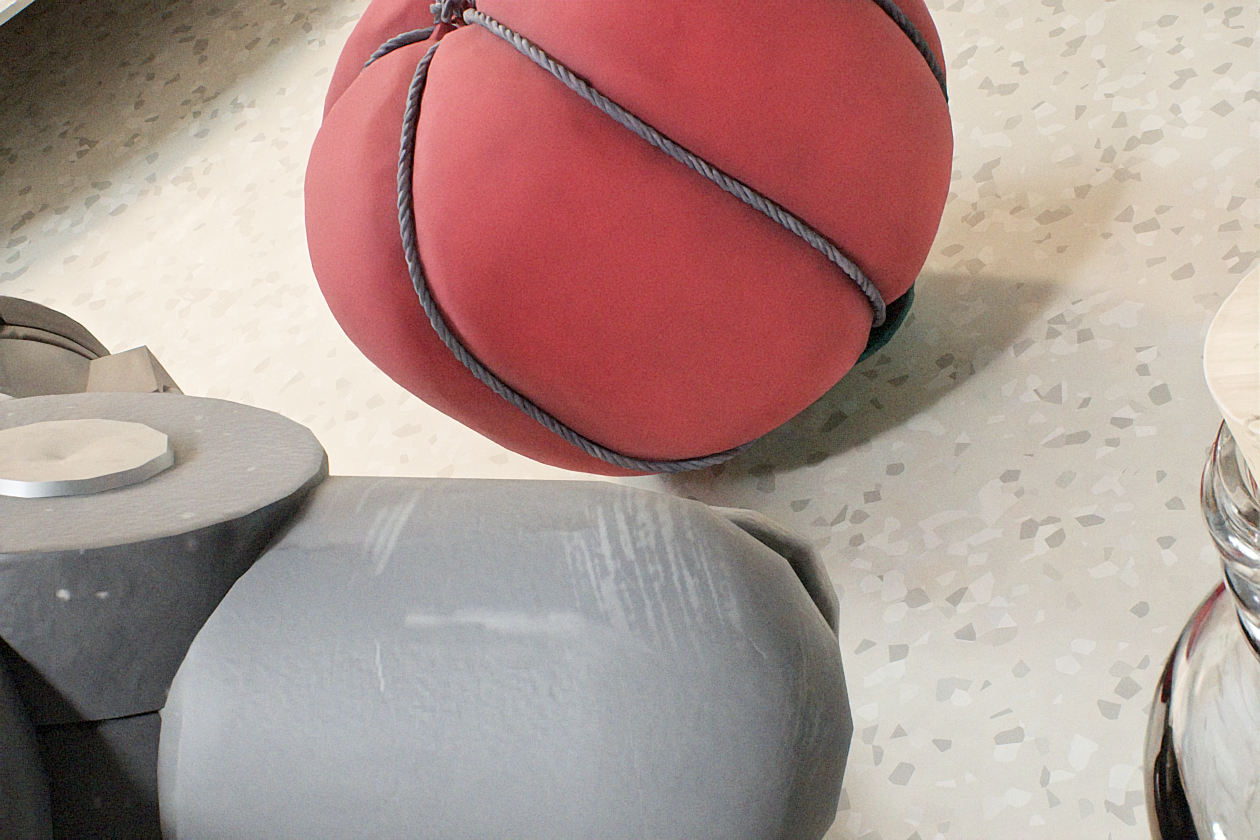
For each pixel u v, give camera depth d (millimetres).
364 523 92
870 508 274
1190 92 298
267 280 348
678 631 89
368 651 89
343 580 90
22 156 397
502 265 242
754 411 258
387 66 259
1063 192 296
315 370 330
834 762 93
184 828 90
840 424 284
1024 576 259
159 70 398
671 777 88
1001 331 284
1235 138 290
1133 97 302
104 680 88
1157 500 259
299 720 88
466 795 88
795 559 101
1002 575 260
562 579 89
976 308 288
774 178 244
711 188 242
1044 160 301
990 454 272
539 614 89
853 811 248
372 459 313
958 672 254
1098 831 235
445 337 251
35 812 87
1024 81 312
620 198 239
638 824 88
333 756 88
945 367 284
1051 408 273
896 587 265
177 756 89
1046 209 295
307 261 347
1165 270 280
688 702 88
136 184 378
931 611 261
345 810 89
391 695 88
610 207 239
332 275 259
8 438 97
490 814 88
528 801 88
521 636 88
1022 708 248
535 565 90
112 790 90
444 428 311
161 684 89
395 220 250
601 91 240
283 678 89
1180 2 310
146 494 92
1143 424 266
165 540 88
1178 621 247
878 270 256
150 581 88
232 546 90
